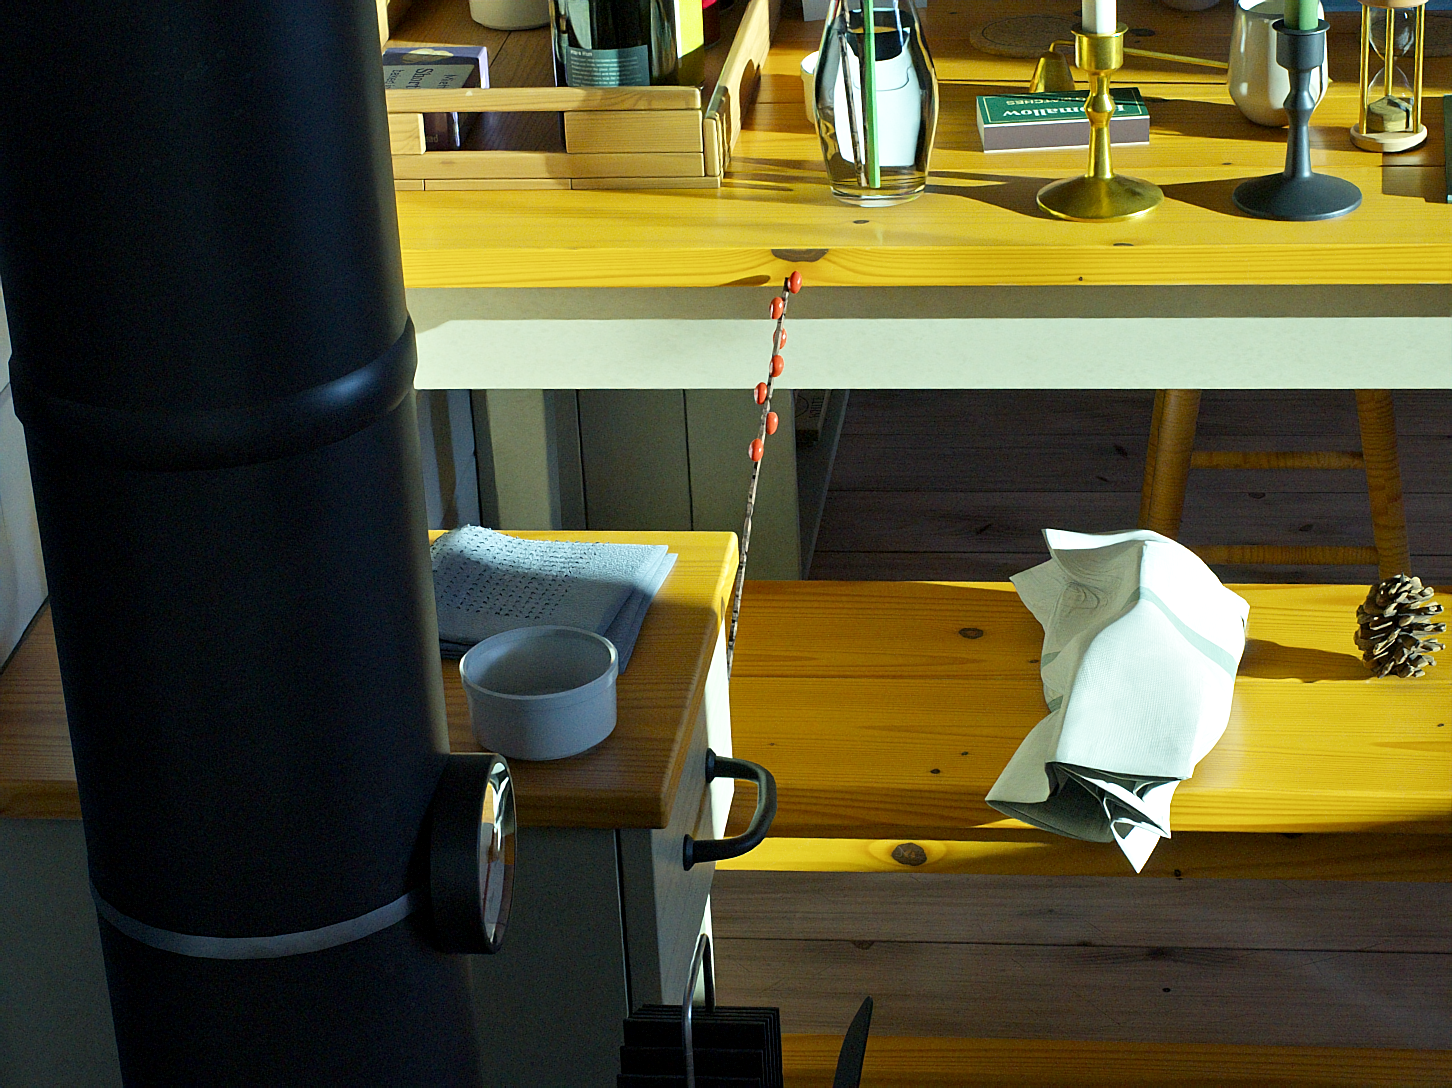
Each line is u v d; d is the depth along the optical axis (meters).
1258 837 2.251
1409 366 2.302
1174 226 2.262
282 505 1.063
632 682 1.917
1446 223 2.241
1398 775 2.200
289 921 1.123
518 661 1.892
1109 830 2.161
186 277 1.025
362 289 1.060
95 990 1.913
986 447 3.799
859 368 2.351
